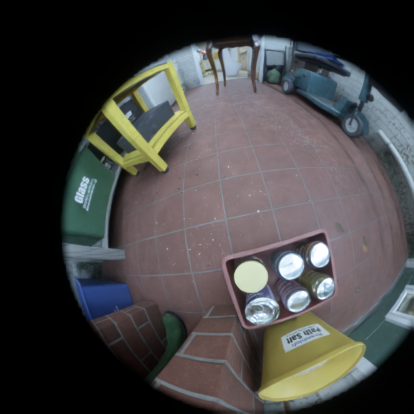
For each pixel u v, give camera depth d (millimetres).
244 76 919
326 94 401
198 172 386
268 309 202
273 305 204
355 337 194
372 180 404
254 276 208
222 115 475
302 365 76
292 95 604
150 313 227
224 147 410
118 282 264
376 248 330
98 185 159
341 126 507
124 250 317
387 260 315
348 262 323
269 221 351
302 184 377
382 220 357
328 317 282
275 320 206
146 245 331
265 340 222
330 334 131
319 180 383
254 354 220
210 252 332
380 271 306
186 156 406
